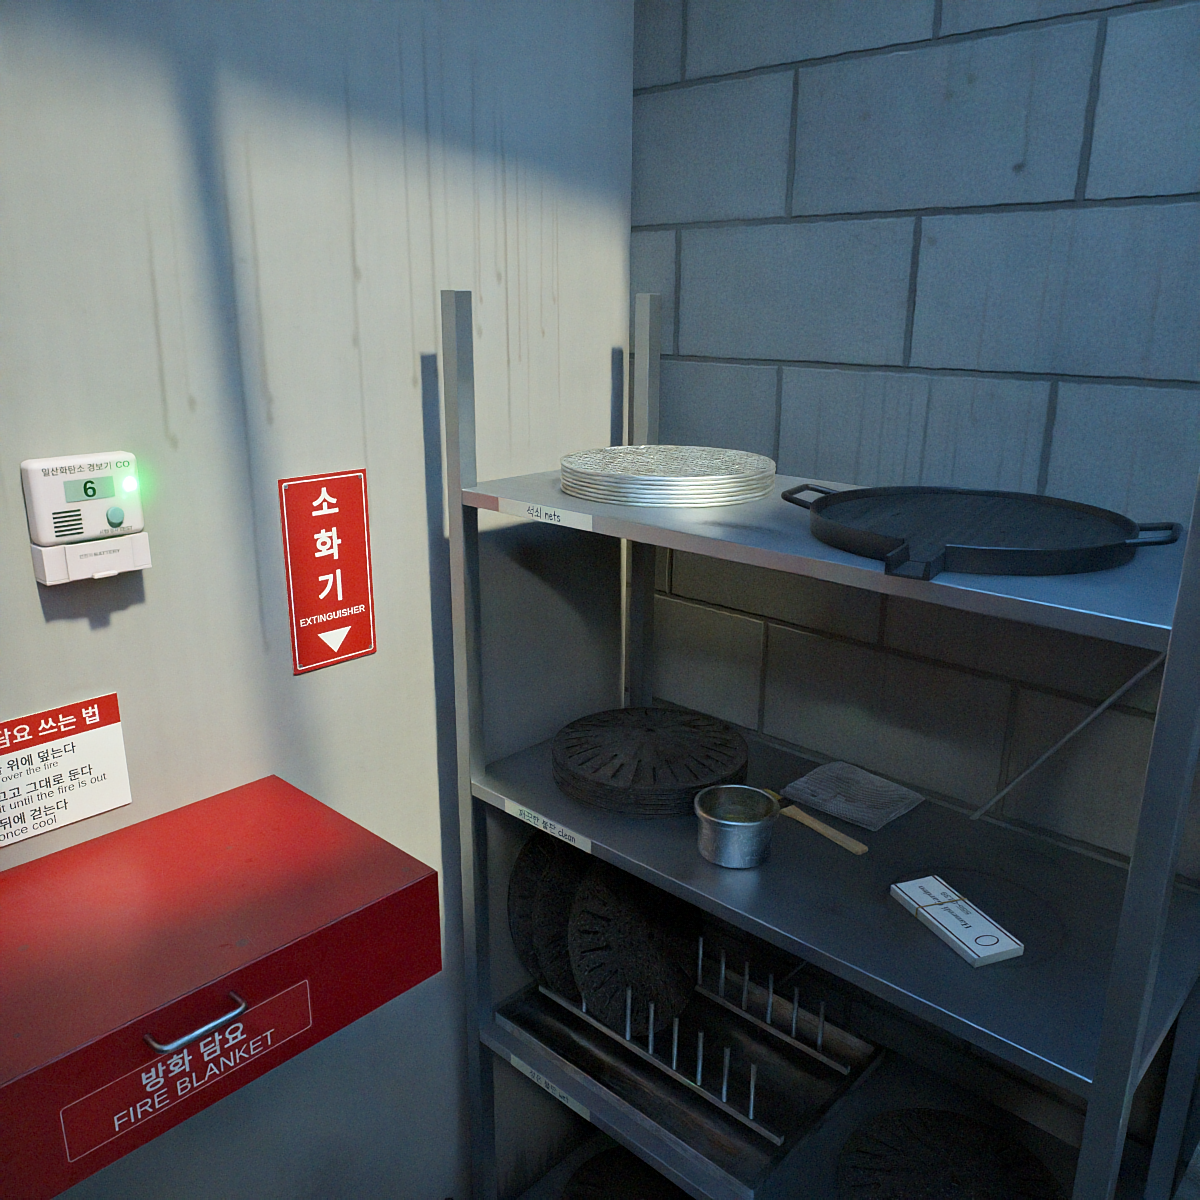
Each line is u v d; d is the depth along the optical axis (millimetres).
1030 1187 1316
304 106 1191
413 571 1447
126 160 1059
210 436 1186
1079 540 1049
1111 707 1274
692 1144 1376
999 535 1068
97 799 1168
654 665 1798
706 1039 1600
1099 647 1269
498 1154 1859
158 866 1119
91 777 1158
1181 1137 1274
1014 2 1186
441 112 1331
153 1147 1318
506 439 1528
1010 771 1383
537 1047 1570
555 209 1510
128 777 1194
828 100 1365
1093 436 1223
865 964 1090
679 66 1512
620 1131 1425
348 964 1046
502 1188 1889
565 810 1415
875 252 1363
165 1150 1332
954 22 1235
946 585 925
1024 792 1375
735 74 1452
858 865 1282
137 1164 1305
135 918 1025
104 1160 884
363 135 1254
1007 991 1049
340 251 1262
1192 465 1158
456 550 1405
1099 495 1232
